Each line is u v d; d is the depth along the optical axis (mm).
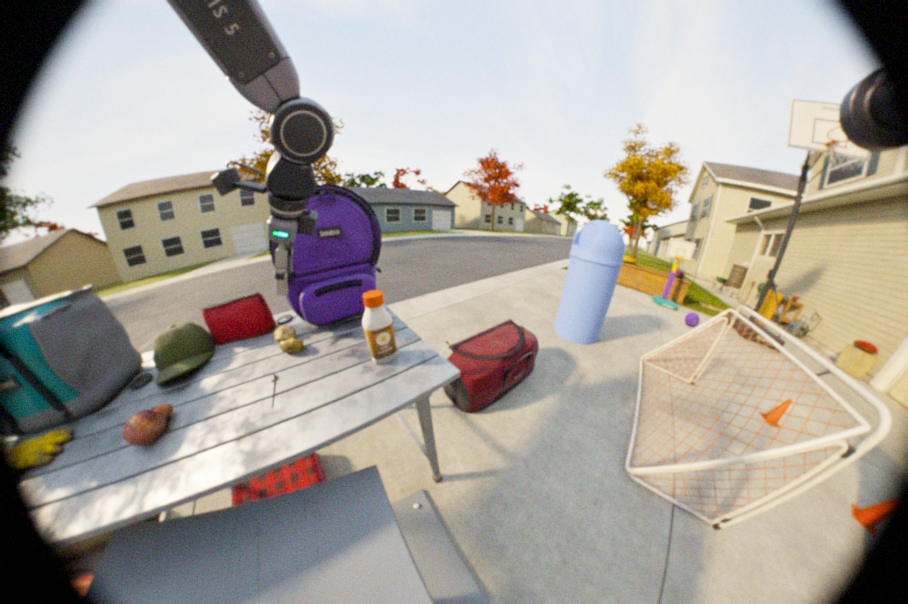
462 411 888
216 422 142
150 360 164
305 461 485
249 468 114
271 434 163
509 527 407
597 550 281
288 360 304
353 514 164
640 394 893
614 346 1416
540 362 1278
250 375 242
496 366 873
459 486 556
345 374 300
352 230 407
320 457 571
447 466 634
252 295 339
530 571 269
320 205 333
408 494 511
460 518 442
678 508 296
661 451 535
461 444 735
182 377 174
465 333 1624
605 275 1201
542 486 536
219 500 249
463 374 838
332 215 357
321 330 421
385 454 654
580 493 480
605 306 1308
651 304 2397
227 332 296
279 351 322
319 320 388
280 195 128
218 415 154
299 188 134
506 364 912
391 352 341
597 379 1075
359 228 421
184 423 113
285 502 147
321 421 206
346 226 391
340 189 350
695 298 2837
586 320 1376
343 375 297
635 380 1013
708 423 559
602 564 238
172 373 149
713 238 5498
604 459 589
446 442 742
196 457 90
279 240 156
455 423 842
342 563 103
